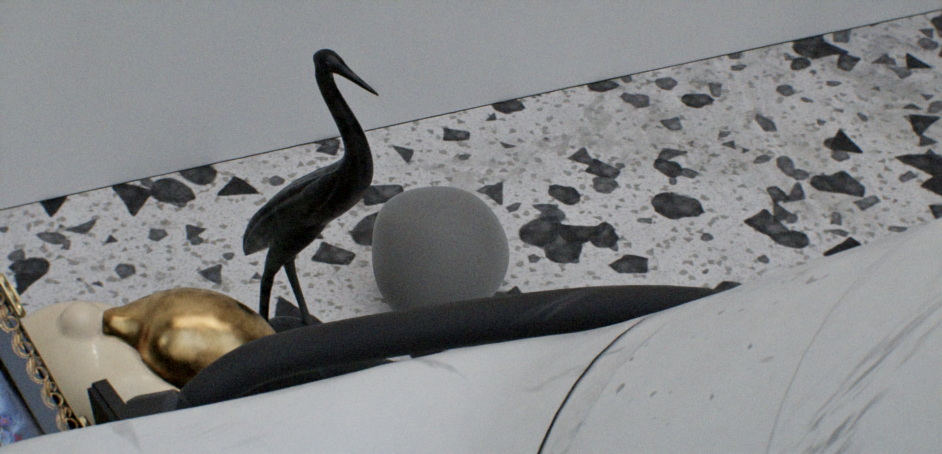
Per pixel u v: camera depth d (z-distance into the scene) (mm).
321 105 974
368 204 952
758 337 189
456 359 256
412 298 856
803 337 180
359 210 948
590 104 1019
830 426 164
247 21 923
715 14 1034
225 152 970
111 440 270
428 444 242
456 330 273
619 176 974
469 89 1004
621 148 991
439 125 1002
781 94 1031
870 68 1052
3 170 926
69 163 938
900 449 154
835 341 173
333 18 941
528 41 997
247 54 935
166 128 946
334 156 980
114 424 274
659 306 269
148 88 926
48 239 925
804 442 167
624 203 958
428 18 963
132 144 945
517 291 907
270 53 940
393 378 256
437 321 274
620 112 1014
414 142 990
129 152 947
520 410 232
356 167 728
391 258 853
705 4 1026
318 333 278
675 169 979
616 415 205
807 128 1009
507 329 272
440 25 969
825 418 166
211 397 281
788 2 1048
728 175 977
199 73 932
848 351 169
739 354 190
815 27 1069
